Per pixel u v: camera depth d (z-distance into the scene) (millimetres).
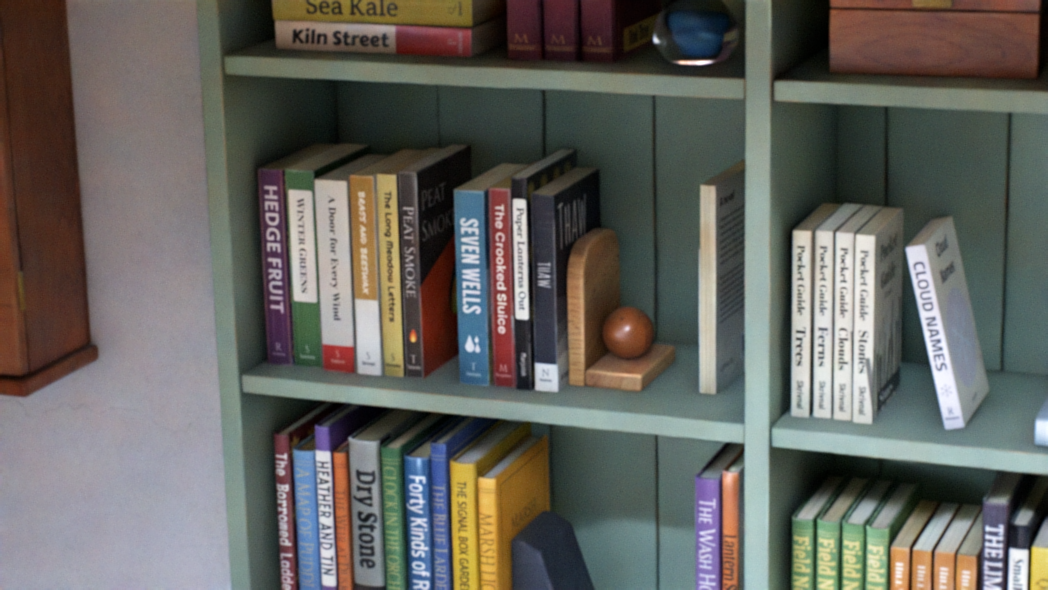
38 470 2603
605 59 2027
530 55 2048
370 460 2211
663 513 2320
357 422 2279
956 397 1986
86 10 2431
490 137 2287
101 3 2423
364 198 2143
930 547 2035
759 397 2007
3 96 2342
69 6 2438
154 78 2422
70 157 2464
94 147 2470
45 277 2437
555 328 2108
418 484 2198
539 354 2119
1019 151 2100
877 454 1984
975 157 2116
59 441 2583
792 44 1986
